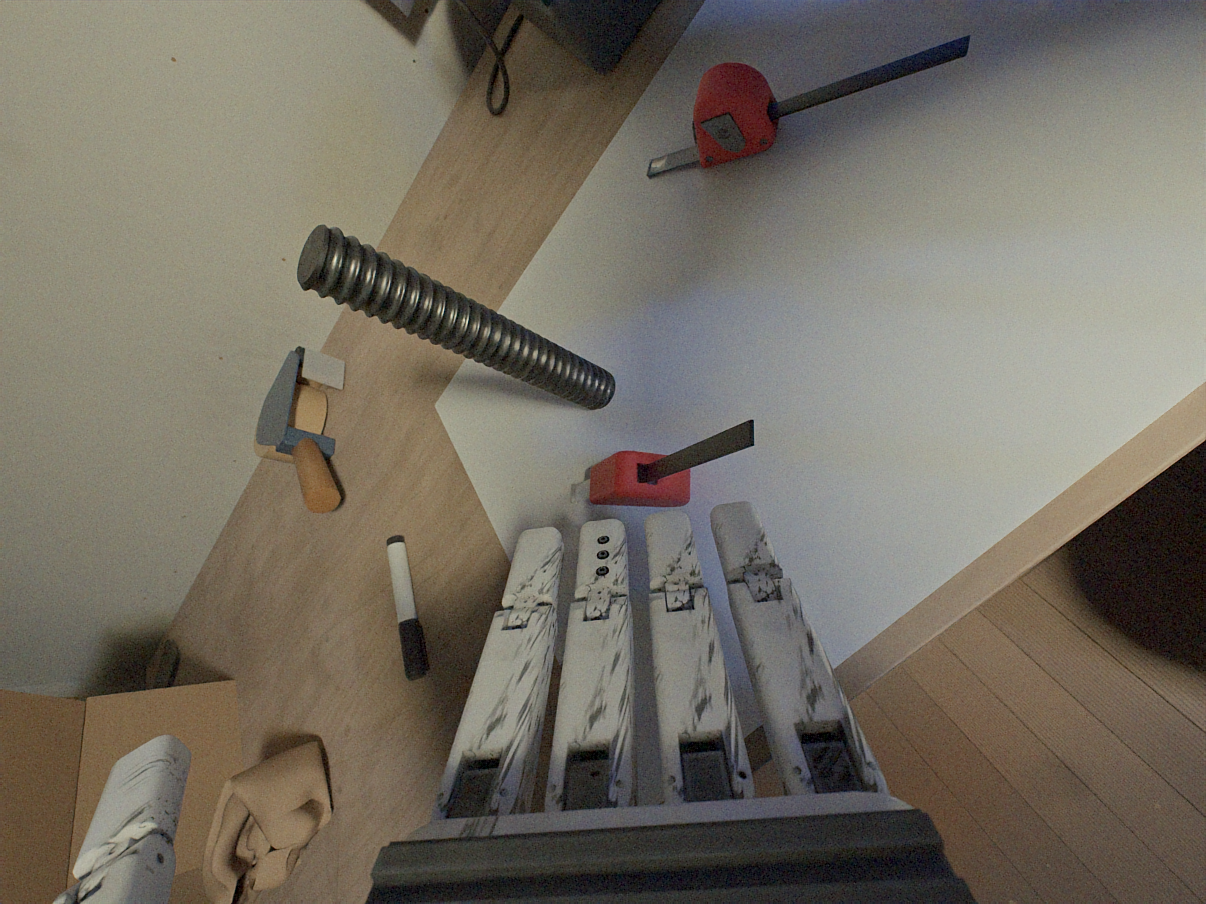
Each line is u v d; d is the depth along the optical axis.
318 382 0.712
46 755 0.527
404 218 0.662
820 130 0.300
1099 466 0.197
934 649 0.897
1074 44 0.228
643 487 0.271
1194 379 0.184
